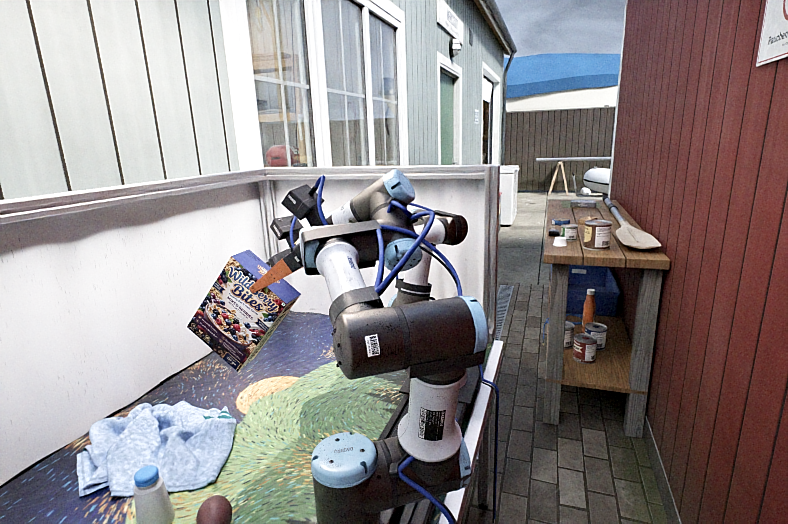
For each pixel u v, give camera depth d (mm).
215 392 1238
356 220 751
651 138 2248
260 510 836
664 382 1771
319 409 1143
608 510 1666
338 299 542
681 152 1712
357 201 748
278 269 791
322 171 1555
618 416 2210
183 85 1445
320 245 643
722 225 1268
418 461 597
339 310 530
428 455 592
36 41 1033
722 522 1163
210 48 1549
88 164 1162
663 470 1700
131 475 919
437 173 1432
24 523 827
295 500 857
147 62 1315
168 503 812
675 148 1799
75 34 1114
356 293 542
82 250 1062
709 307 1333
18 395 947
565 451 1980
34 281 960
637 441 2026
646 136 2373
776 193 975
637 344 1941
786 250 922
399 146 3578
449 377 533
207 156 1562
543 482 1811
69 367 1038
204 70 1528
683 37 1772
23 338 949
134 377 1209
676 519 1510
